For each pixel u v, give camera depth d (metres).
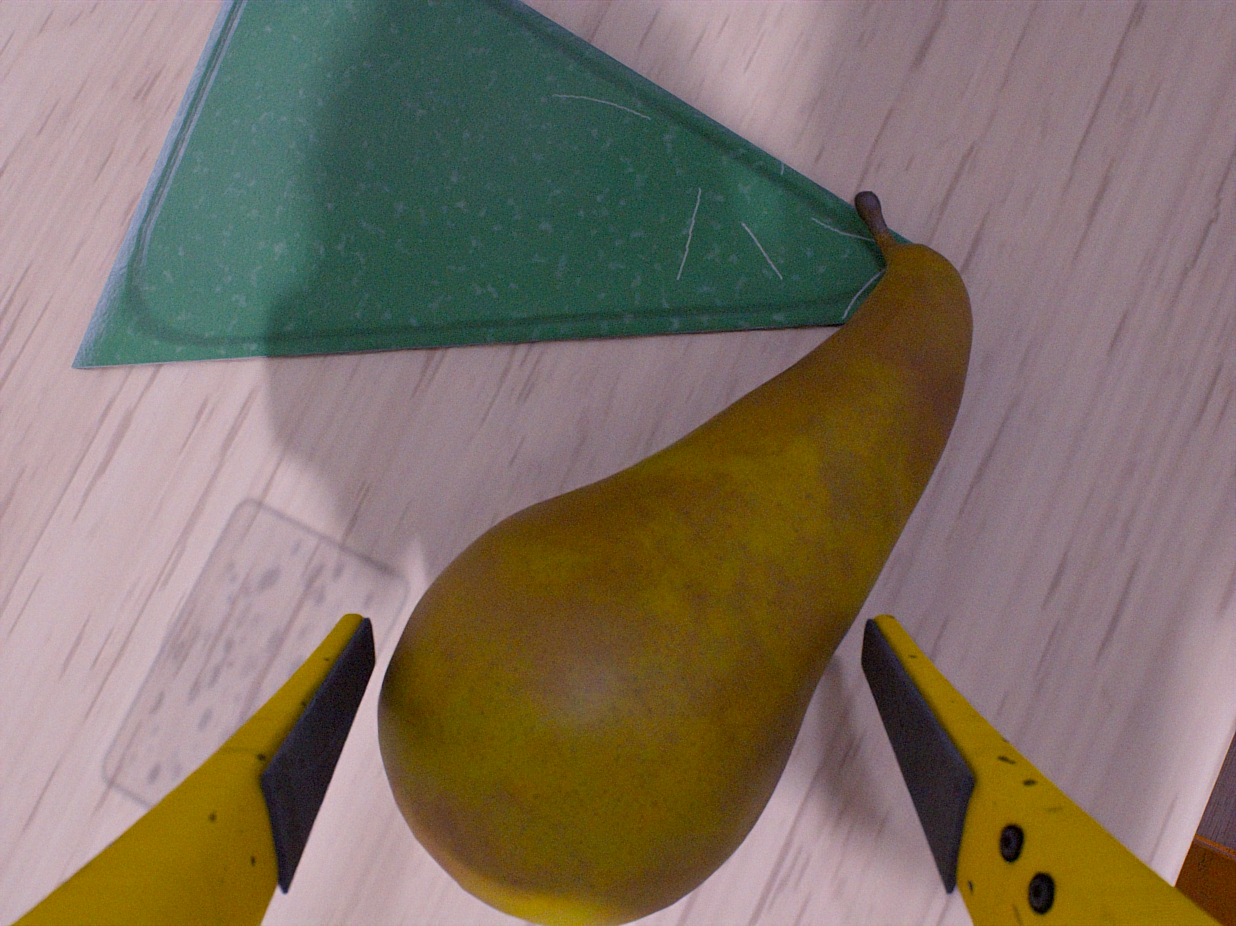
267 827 0.095
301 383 0.187
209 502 0.185
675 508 0.124
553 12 0.195
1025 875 0.082
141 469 0.188
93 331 0.192
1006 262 0.175
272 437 0.186
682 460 0.131
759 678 0.116
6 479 0.191
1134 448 0.166
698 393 0.177
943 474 0.169
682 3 0.192
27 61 0.209
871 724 0.163
